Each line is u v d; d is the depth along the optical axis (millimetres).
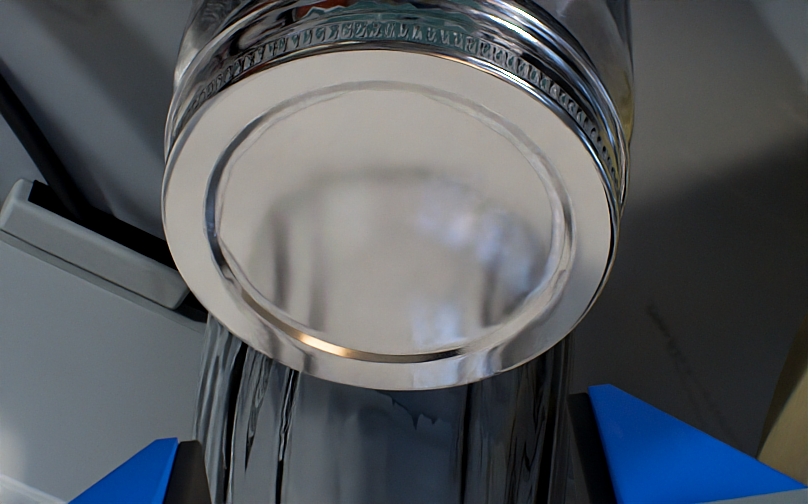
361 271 287
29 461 398
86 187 440
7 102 416
